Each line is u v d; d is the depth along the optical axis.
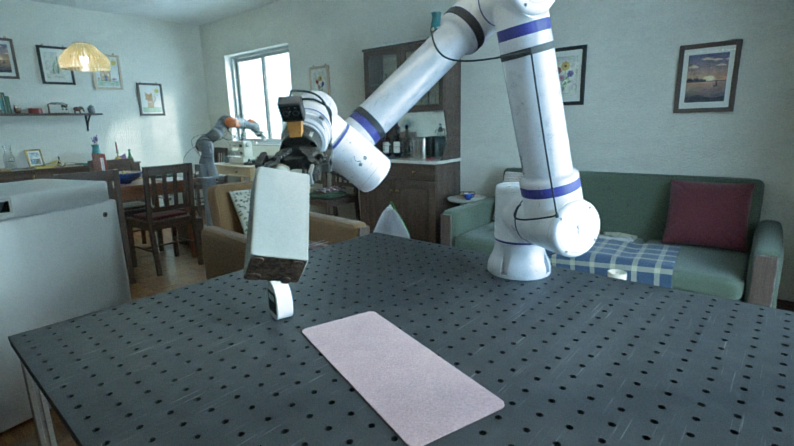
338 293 1.332
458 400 0.805
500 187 1.403
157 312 1.232
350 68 4.766
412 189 4.020
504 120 3.779
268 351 1.003
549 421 0.747
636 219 3.082
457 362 0.937
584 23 3.257
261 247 0.649
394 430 0.733
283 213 0.697
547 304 1.213
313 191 4.728
